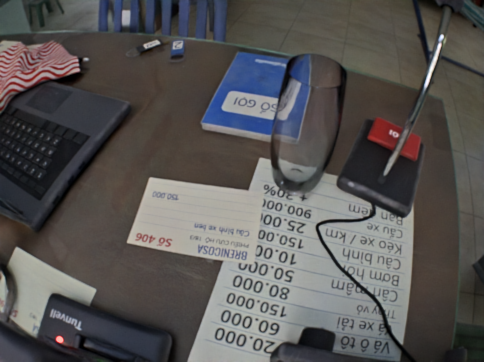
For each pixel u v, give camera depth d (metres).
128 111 0.452
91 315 0.256
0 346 0.097
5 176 0.361
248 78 0.496
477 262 1.039
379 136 0.393
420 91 0.264
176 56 0.555
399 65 1.932
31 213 0.329
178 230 0.349
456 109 1.691
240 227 0.354
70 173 0.370
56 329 0.241
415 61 1.993
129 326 0.255
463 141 1.519
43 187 0.352
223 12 0.728
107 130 0.419
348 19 2.320
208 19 2.217
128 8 2.117
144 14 1.983
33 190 0.349
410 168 0.376
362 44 2.066
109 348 0.220
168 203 0.370
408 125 0.286
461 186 1.328
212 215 0.362
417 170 0.375
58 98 0.460
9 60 0.566
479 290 1.002
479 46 2.385
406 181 0.364
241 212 0.365
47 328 0.240
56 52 0.595
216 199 0.374
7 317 0.259
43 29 2.348
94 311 0.261
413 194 0.353
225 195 0.378
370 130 0.402
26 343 0.104
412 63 1.970
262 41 2.010
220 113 0.445
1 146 0.393
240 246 0.340
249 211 0.366
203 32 0.794
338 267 0.323
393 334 0.270
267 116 0.443
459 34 2.475
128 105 0.448
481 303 0.965
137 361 0.211
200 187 0.383
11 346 0.099
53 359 0.112
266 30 2.111
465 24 2.716
